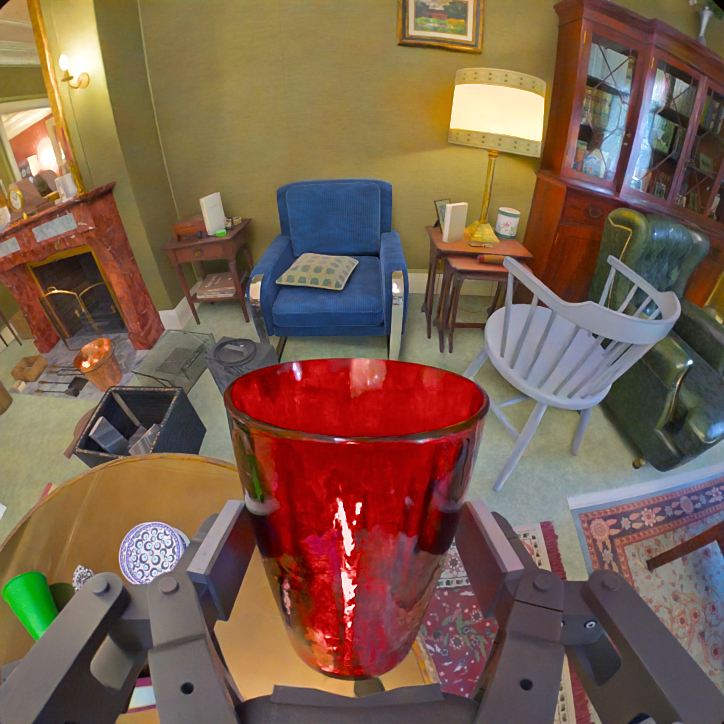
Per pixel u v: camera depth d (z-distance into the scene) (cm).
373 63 120.4
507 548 7.2
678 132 101.7
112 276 150.2
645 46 71.6
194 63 112.3
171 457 50.6
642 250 90.9
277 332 148.1
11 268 140.3
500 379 157.3
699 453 75.4
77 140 103.6
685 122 96.0
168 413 105.5
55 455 117.9
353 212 155.5
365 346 178.8
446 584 86.7
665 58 69.8
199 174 161.9
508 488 112.2
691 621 54.9
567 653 5.1
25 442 121.3
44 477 107.4
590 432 128.4
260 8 94.4
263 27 102.7
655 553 79.5
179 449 110.3
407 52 115.0
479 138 108.2
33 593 23.5
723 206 127.6
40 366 164.9
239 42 107.5
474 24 97.5
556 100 118.2
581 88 99.1
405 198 176.8
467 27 99.9
